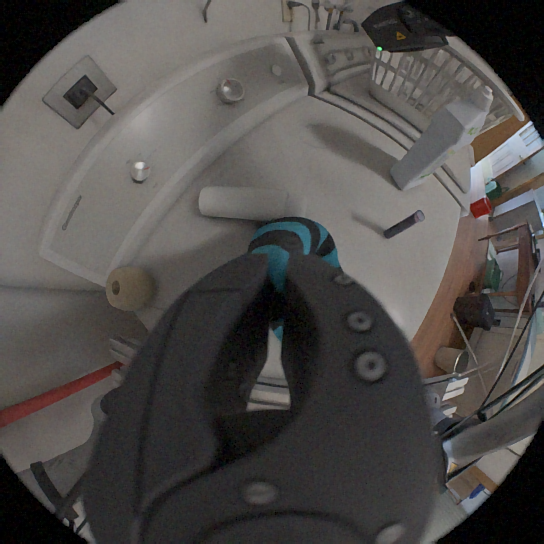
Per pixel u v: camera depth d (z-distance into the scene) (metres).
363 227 0.244
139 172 0.187
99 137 0.128
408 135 0.238
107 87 0.101
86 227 0.179
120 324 0.435
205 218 0.270
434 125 0.096
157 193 0.239
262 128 0.278
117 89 0.122
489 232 0.926
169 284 0.268
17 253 0.123
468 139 0.071
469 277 0.966
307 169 0.260
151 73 0.142
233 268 0.065
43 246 0.129
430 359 0.976
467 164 0.197
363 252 0.241
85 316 0.327
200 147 0.237
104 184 0.169
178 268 0.268
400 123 0.228
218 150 0.266
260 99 0.230
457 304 0.934
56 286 0.272
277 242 0.120
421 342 1.006
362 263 0.240
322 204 0.253
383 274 0.235
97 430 0.071
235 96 0.191
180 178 0.250
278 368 0.241
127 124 0.138
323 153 0.260
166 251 0.273
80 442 0.096
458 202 0.227
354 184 0.250
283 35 0.127
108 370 0.239
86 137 0.153
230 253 0.261
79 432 0.110
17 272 0.134
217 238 0.265
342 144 0.259
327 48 0.163
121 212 0.212
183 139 0.210
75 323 0.279
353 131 0.259
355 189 0.250
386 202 0.242
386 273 0.235
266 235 0.156
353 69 0.239
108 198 0.185
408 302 0.227
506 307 0.511
